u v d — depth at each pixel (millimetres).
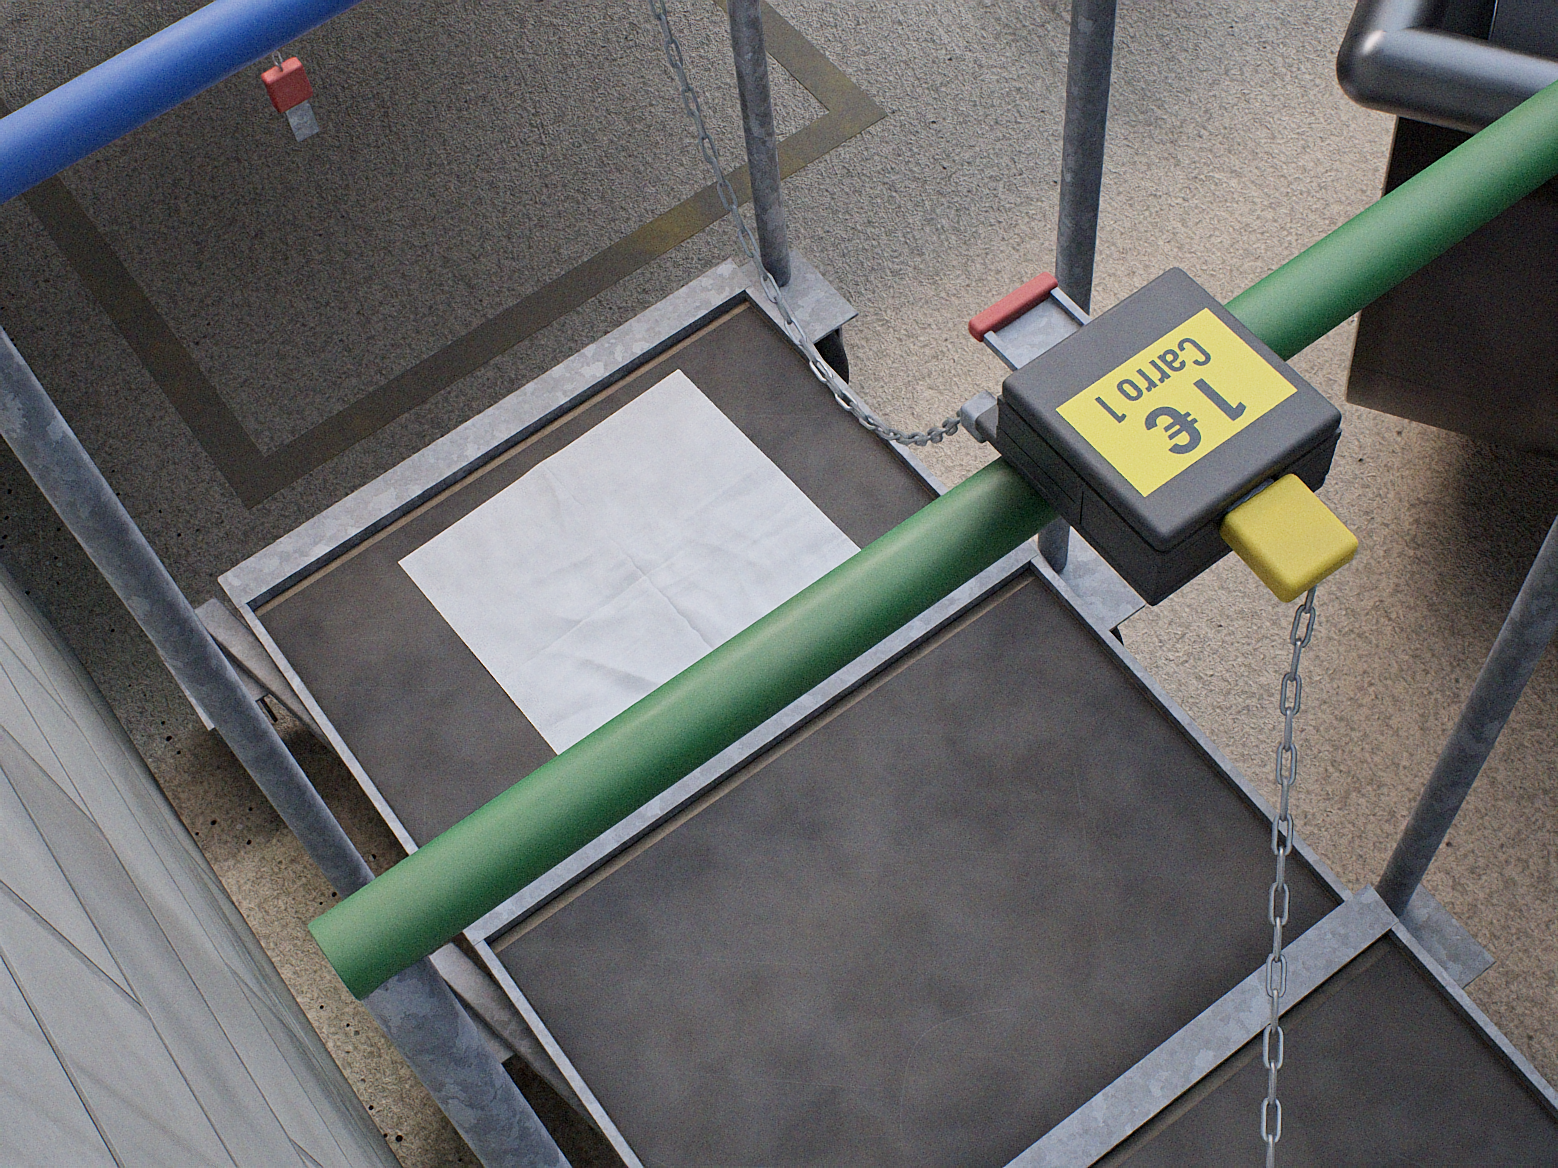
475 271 1942
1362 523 1726
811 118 2001
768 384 1652
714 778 1427
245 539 1813
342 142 2038
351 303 1935
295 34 811
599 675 1533
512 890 617
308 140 2043
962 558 652
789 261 1733
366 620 1575
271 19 800
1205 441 609
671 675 1528
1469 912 1551
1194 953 1363
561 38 2083
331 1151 1122
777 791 1431
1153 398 618
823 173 1965
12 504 1853
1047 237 1904
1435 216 699
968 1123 1319
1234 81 1979
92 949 780
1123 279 1873
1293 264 695
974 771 1430
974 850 1404
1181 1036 1294
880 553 650
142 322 1944
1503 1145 1270
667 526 1592
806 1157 1315
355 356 1903
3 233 2017
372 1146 1388
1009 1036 1344
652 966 1378
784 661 635
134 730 1727
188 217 2006
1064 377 625
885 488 1594
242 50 800
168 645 972
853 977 1367
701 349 1675
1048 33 2030
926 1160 1310
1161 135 1953
